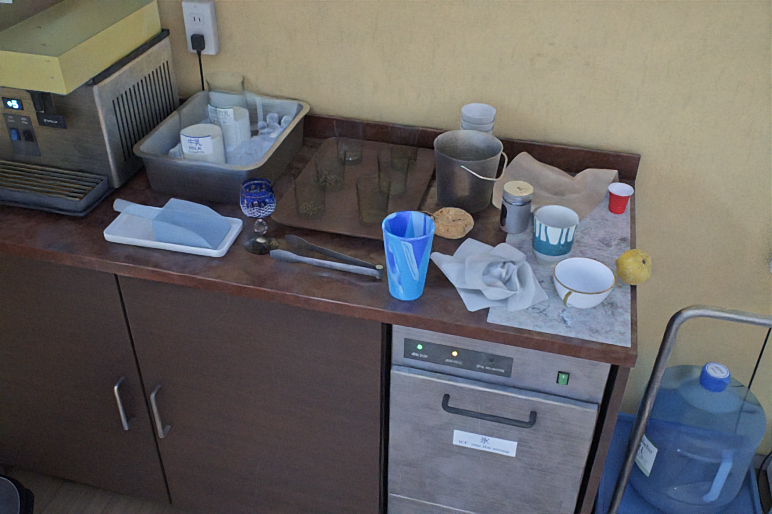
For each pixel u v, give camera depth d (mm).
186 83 1877
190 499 1830
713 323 1871
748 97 1547
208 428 1652
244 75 1822
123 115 1563
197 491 1802
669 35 1519
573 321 1280
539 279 1375
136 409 1681
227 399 1578
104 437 1776
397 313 1297
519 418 1387
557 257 1377
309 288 1347
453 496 1596
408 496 1636
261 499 1752
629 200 1607
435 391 1404
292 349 1443
